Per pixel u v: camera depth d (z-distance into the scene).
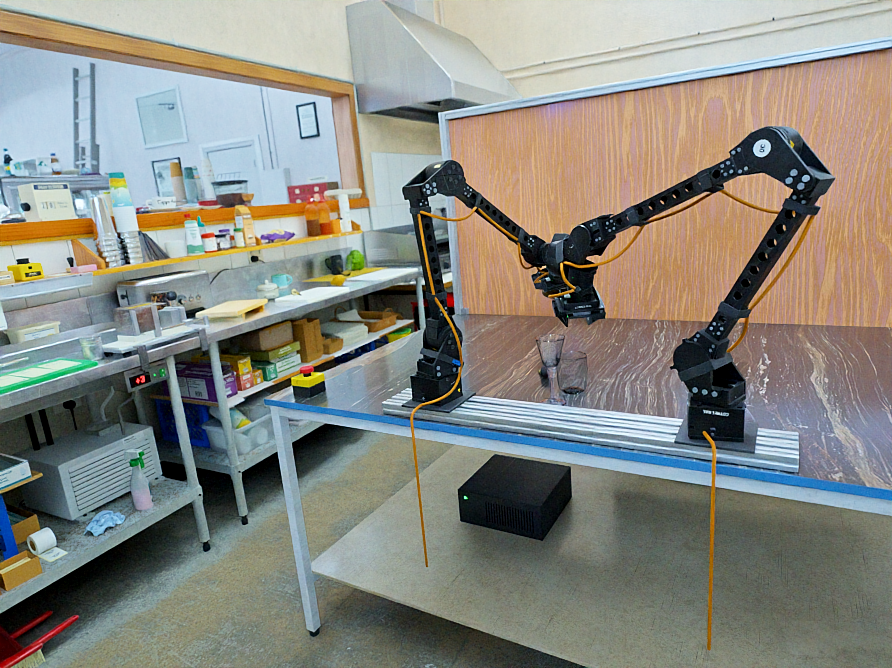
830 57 1.771
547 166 2.300
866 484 0.973
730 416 1.079
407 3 4.483
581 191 2.257
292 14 3.662
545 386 1.588
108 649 1.895
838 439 1.140
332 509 2.651
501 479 2.063
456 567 1.798
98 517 2.103
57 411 2.486
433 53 4.018
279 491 2.863
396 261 4.260
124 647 1.898
